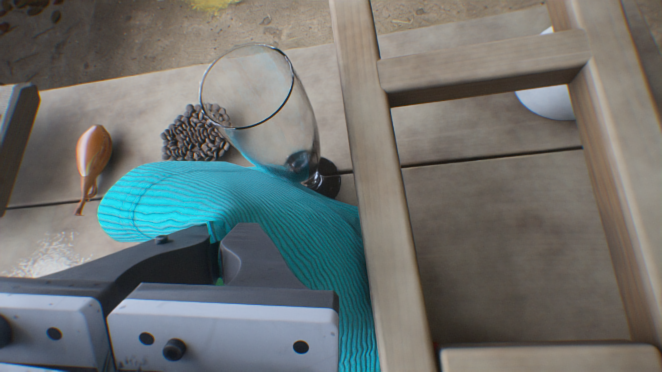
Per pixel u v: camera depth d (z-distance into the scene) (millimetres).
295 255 169
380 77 234
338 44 250
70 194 422
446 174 343
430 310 307
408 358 178
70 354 67
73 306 65
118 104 454
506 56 222
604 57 209
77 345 66
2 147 380
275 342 63
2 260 410
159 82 453
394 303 187
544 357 167
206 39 1278
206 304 66
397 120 372
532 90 326
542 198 320
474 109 360
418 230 331
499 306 298
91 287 71
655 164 185
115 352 66
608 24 215
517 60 220
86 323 64
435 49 391
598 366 162
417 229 332
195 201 144
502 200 326
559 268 299
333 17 260
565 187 319
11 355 68
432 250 323
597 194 207
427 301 310
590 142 211
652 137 190
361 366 231
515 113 350
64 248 399
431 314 306
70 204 417
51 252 400
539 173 327
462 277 311
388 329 184
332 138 380
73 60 1376
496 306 299
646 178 184
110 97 461
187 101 434
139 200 152
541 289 296
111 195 159
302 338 62
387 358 179
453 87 230
